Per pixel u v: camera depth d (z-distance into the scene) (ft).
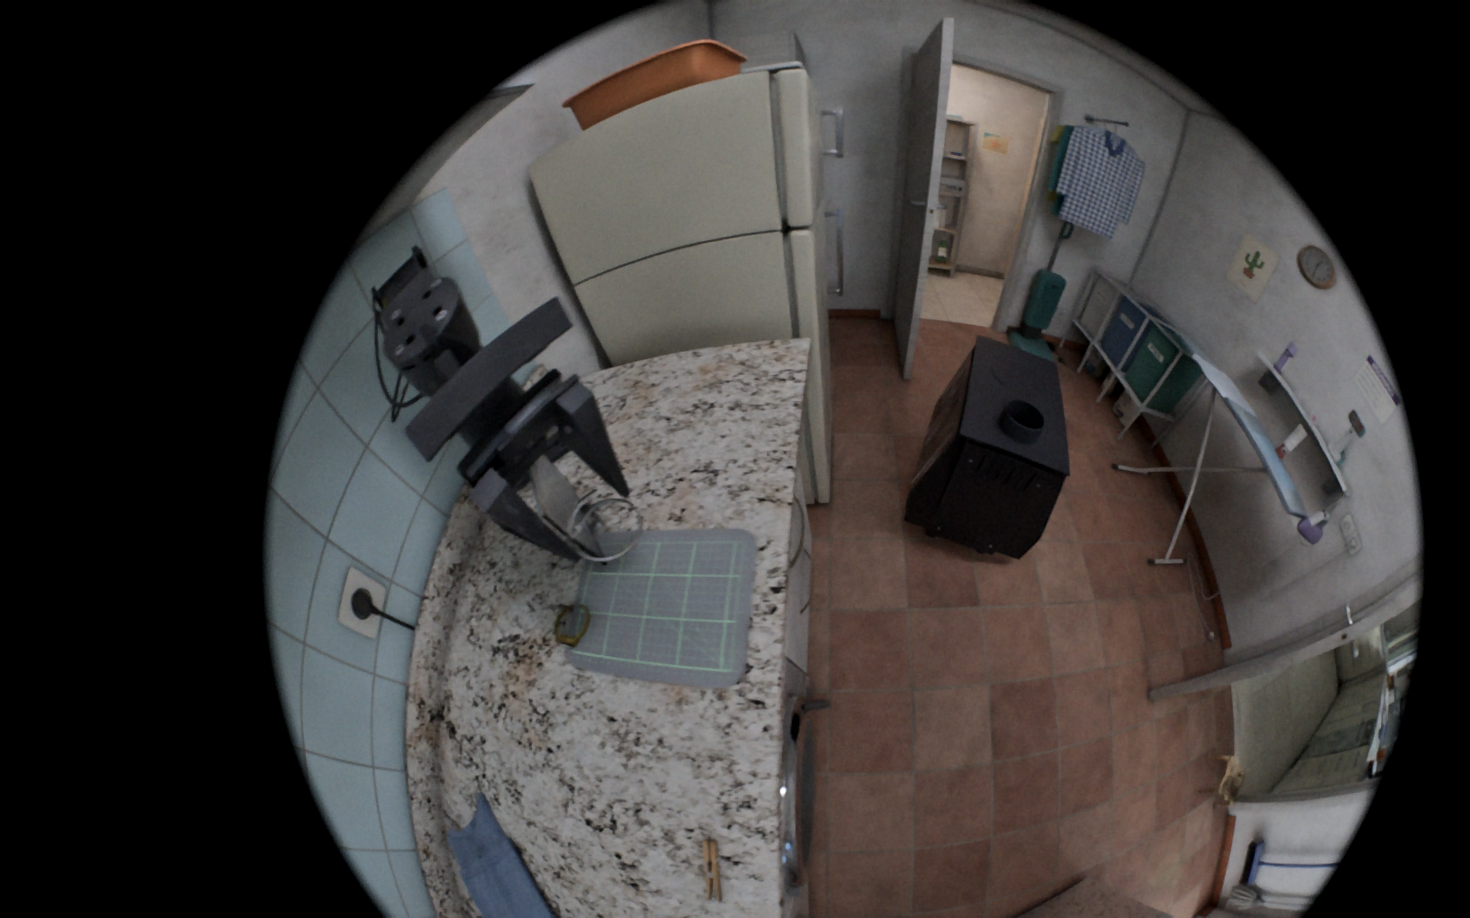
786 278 1.920
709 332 2.270
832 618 4.143
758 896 0.716
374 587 0.519
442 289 0.178
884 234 5.141
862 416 5.576
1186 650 3.744
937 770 3.369
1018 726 3.535
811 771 2.635
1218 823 2.242
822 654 3.960
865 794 3.273
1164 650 3.786
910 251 4.453
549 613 1.097
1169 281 3.507
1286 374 1.590
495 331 1.106
